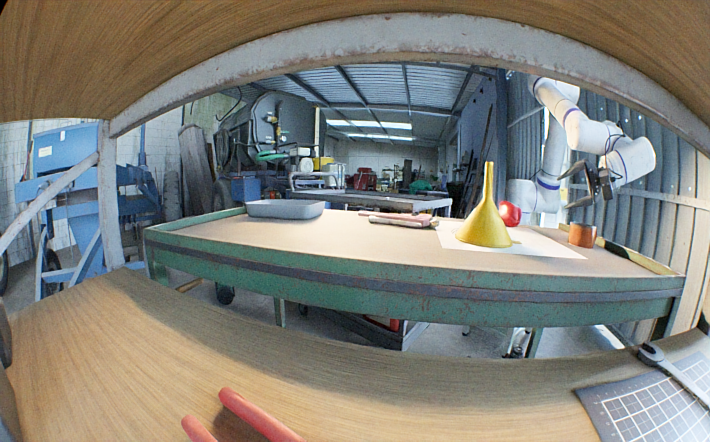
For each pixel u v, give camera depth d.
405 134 13.113
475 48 0.150
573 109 0.580
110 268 0.326
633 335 0.853
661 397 0.071
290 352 0.220
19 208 1.109
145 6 0.092
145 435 0.093
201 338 0.217
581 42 0.121
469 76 4.325
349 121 10.977
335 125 12.538
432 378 0.191
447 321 0.292
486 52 0.149
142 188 1.991
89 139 0.833
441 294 0.284
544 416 0.127
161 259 0.422
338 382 0.187
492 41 0.145
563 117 0.623
